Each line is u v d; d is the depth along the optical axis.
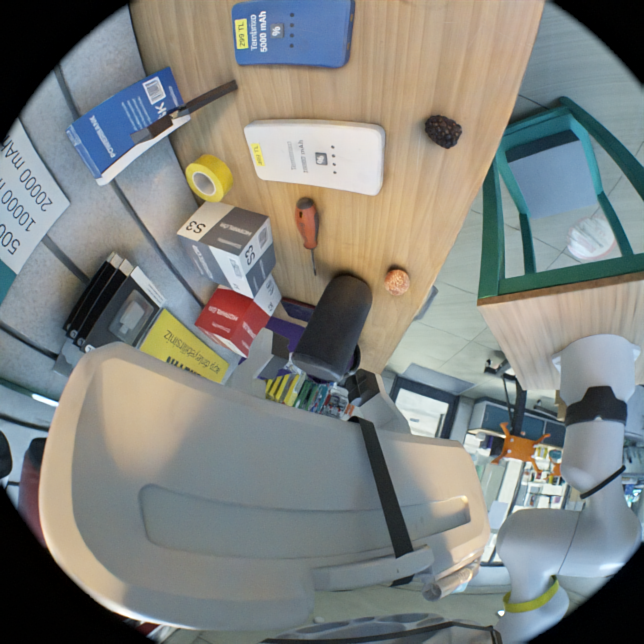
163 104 0.172
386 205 0.251
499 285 0.369
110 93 0.131
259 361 0.106
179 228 0.334
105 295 0.203
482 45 0.090
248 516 0.054
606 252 0.840
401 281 0.313
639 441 1.138
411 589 1.988
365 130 0.173
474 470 0.130
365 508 0.074
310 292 0.474
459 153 0.172
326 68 0.144
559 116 0.459
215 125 0.218
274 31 0.110
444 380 3.069
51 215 0.136
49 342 0.170
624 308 0.227
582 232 0.853
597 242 0.836
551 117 0.485
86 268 0.204
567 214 0.835
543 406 2.665
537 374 0.474
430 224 0.249
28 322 0.138
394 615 0.059
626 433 1.141
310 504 0.065
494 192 0.493
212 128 0.222
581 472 0.220
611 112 0.377
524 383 0.532
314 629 0.053
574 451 0.251
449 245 0.262
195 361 0.475
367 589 1.899
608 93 0.328
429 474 0.106
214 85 0.167
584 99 0.415
